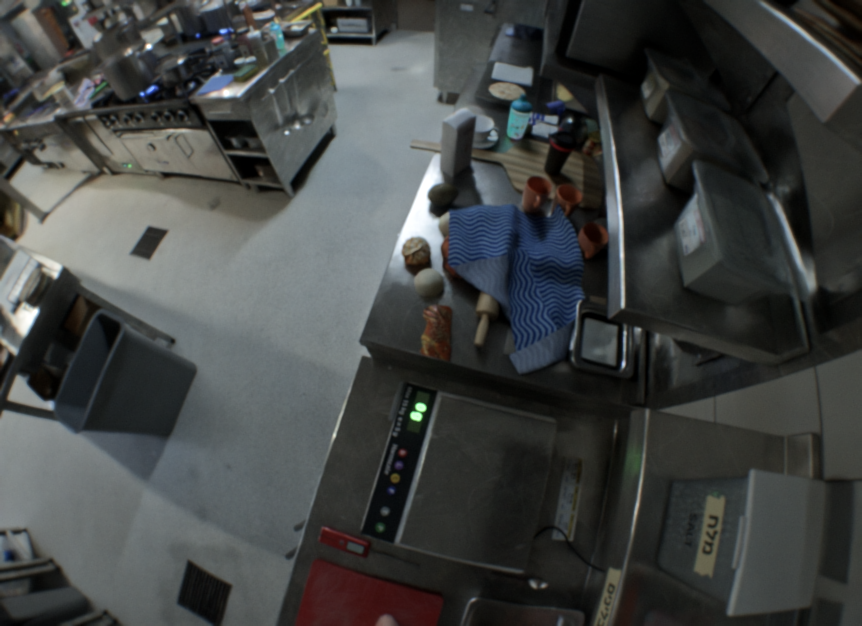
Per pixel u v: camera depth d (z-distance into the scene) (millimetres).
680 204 417
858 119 83
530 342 789
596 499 647
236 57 1466
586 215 986
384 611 535
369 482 667
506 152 1085
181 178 2308
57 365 1076
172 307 1806
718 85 521
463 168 1044
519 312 828
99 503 1264
